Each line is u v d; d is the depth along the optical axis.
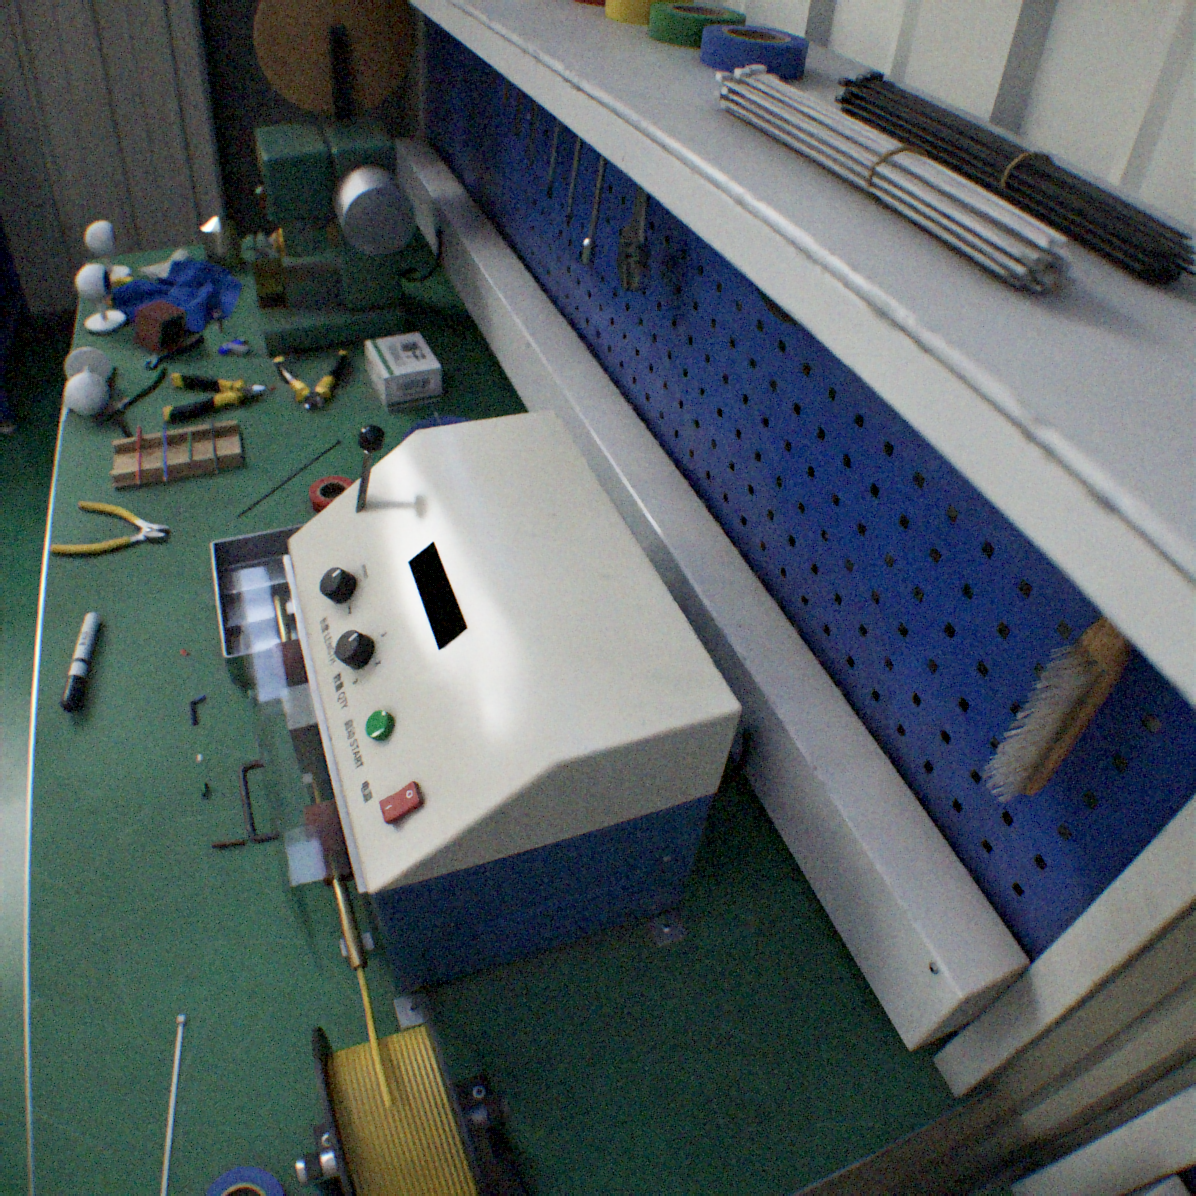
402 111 1.910
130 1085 0.629
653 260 0.929
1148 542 0.194
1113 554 0.204
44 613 0.986
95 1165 0.580
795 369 0.729
